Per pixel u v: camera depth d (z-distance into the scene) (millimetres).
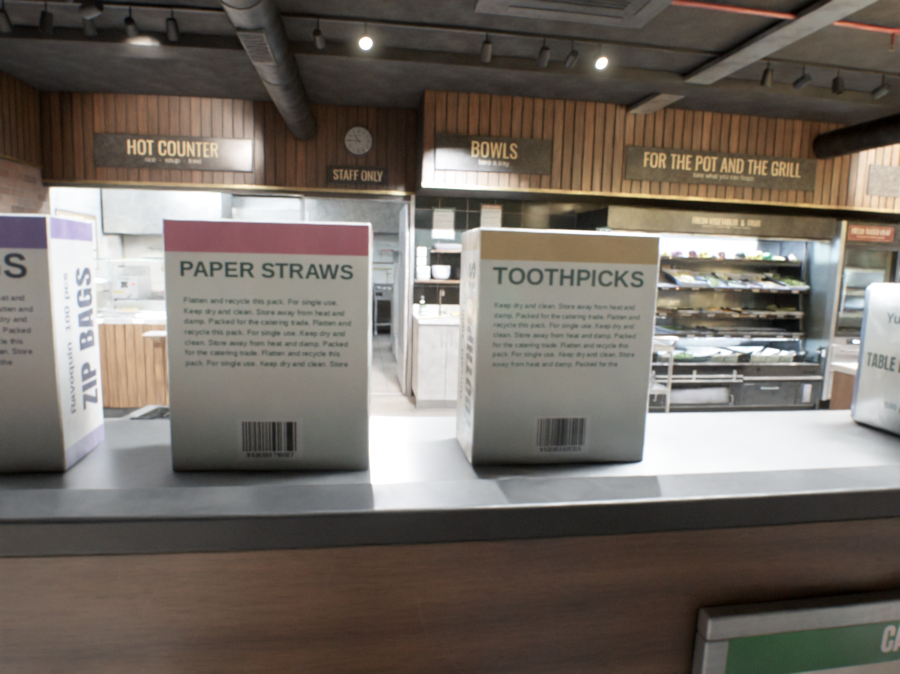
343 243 365
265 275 362
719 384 5756
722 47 3897
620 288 397
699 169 5567
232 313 363
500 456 402
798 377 5855
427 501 303
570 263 389
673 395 5706
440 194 5804
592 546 316
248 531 282
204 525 279
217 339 365
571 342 397
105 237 6816
